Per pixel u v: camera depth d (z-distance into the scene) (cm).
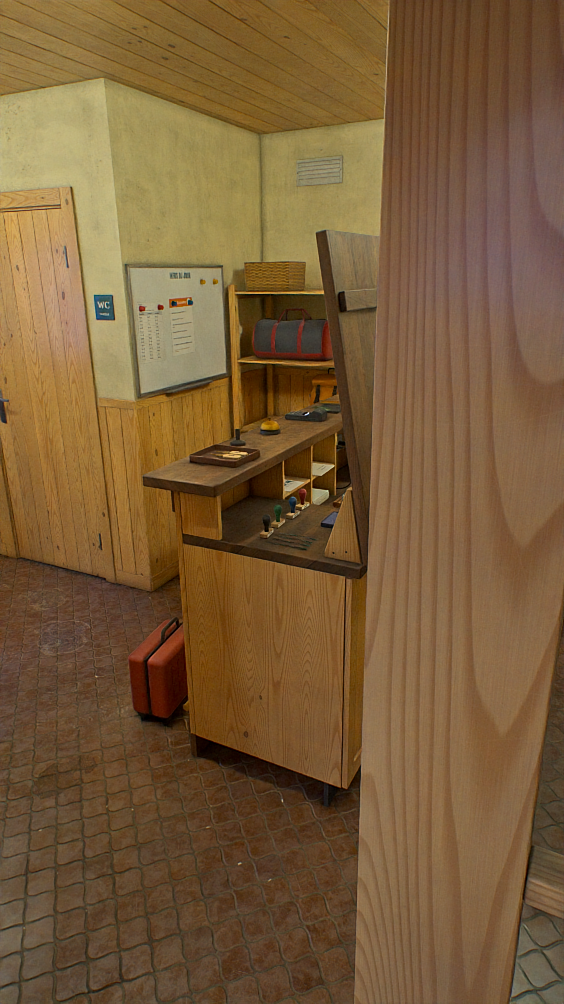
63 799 223.5
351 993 163.0
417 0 29.2
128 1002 161.9
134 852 202.6
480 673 37.9
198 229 359.2
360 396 177.2
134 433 338.2
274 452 233.0
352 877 193.2
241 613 209.8
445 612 37.7
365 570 188.3
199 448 389.9
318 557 191.7
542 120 28.4
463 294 32.0
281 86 300.8
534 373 31.6
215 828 210.8
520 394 32.1
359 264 178.5
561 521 33.1
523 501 33.7
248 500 241.4
